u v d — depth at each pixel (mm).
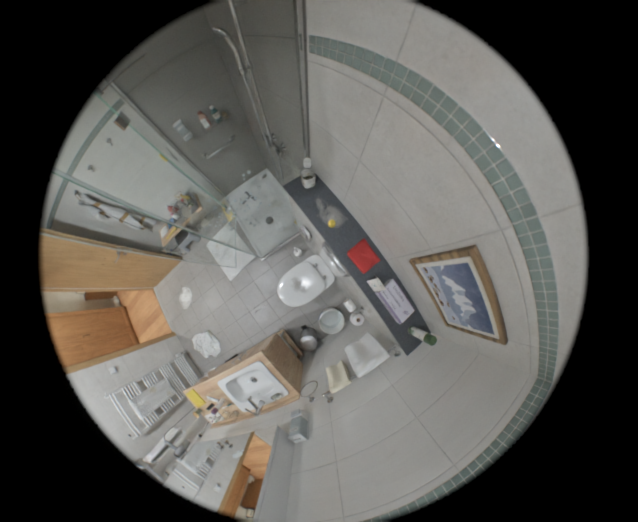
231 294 1869
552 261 83
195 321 1806
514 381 157
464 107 116
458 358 438
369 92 239
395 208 478
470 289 316
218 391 919
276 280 1897
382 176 431
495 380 222
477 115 107
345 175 609
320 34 155
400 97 197
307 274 1451
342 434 445
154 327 1764
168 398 908
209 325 1803
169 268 1822
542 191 72
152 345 1262
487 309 271
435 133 200
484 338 303
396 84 177
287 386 945
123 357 775
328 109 387
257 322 1822
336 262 872
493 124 94
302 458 371
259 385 1036
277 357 1123
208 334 1744
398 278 763
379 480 165
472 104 101
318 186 833
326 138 523
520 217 129
